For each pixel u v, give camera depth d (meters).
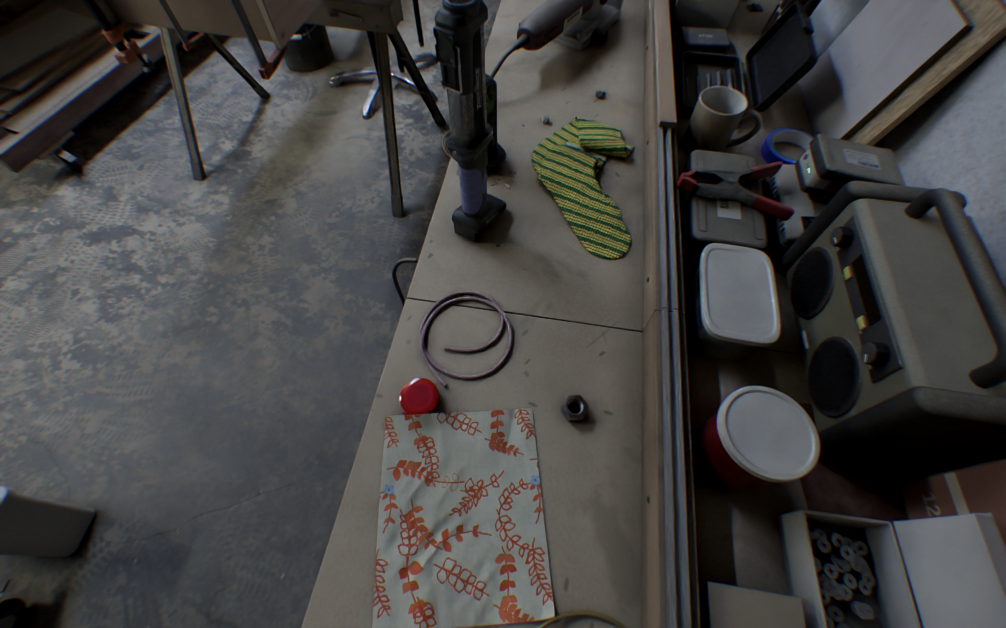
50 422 1.501
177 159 2.147
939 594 0.421
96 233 1.919
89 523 1.332
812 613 0.451
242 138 2.218
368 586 0.499
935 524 0.436
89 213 1.978
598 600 0.490
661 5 0.962
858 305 0.516
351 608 0.489
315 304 1.722
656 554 0.461
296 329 1.667
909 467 0.527
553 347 0.645
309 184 2.050
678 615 0.430
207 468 1.418
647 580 0.478
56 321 1.700
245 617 1.217
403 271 1.795
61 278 1.801
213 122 2.284
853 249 0.538
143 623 1.214
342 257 1.835
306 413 1.504
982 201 0.599
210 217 1.956
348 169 2.096
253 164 2.122
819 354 0.569
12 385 1.570
